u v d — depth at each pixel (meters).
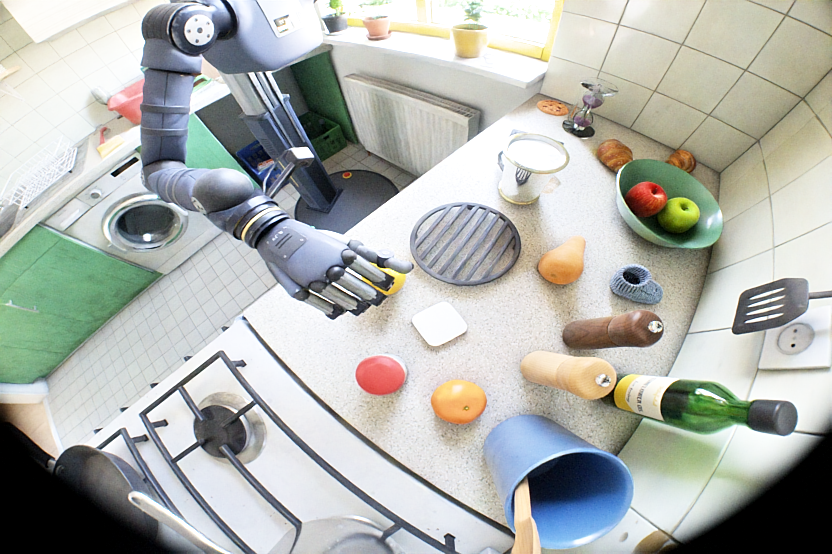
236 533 0.142
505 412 0.277
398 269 0.245
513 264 0.407
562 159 0.412
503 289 0.399
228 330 0.370
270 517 0.170
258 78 0.666
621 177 0.446
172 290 1.258
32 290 0.636
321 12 1.053
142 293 1.235
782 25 0.222
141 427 0.236
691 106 0.474
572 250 0.374
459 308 0.384
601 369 0.184
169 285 1.280
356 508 0.191
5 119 0.555
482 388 0.303
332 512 0.185
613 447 0.218
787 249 0.212
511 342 0.344
